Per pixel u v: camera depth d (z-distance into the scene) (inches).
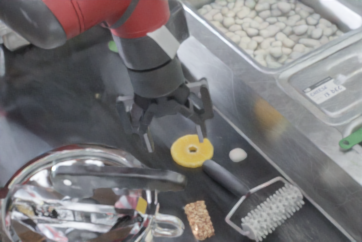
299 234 45.78
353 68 48.74
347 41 51.38
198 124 40.93
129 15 34.65
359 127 45.58
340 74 49.78
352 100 46.90
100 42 61.31
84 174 36.11
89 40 61.59
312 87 47.99
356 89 48.64
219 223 46.72
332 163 43.65
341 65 49.83
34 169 40.70
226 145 51.78
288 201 45.97
